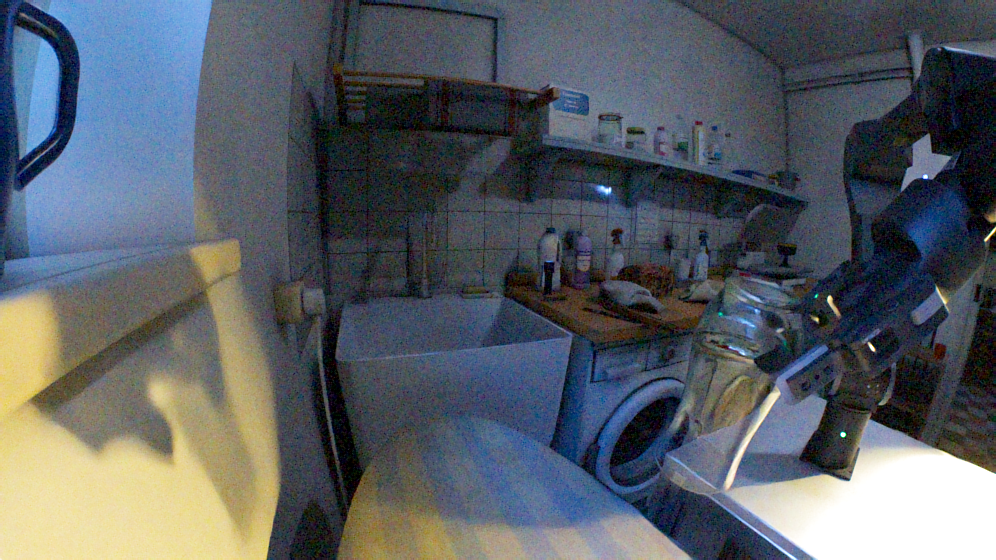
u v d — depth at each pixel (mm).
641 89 1560
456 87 904
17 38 109
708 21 1649
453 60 1242
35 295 59
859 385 287
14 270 96
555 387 952
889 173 281
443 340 1310
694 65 1658
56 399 79
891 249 148
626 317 1028
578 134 1307
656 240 1750
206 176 253
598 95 1485
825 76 1658
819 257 1975
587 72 1444
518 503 365
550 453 462
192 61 204
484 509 355
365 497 362
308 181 878
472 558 287
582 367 1000
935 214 111
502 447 473
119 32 167
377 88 908
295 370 623
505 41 1293
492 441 487
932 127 128
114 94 181
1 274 65
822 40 1436
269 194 481
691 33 1616
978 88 80
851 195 333
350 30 1065
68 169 175
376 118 929
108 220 201
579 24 1383
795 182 1905
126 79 182
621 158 1355
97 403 106
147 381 155
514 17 1281
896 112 191
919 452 273
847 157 328
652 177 1463
